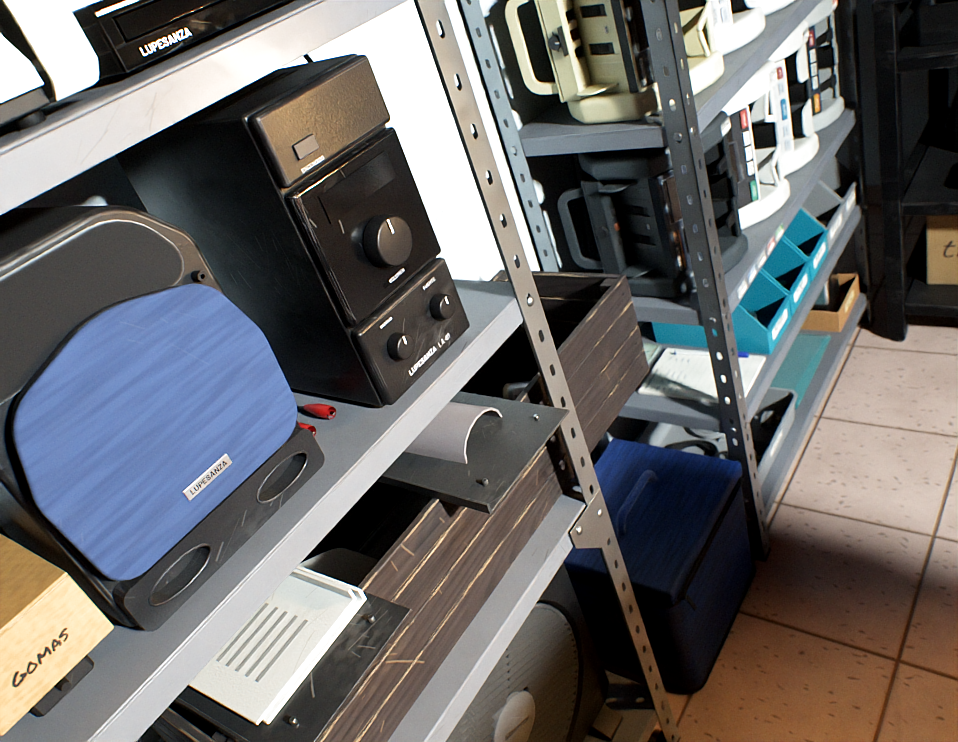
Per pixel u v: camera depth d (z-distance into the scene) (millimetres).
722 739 1342
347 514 1053
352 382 756
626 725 1269
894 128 1722
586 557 1375
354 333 705
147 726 567
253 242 703
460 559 896
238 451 623
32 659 530
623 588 1169
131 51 552
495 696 1044
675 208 1284
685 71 1099
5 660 516
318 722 661
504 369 1295
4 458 515
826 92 1778
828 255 1778
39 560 564
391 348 726
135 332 547
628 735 1254
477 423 941
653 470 1499
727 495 1411
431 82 1195
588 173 1339
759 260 1408
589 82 1239
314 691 689
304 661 711
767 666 1424
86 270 531
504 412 942
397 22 1128
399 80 1143
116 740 550
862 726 1288
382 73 1116
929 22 1606
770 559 1609
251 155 624
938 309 1920
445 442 896
